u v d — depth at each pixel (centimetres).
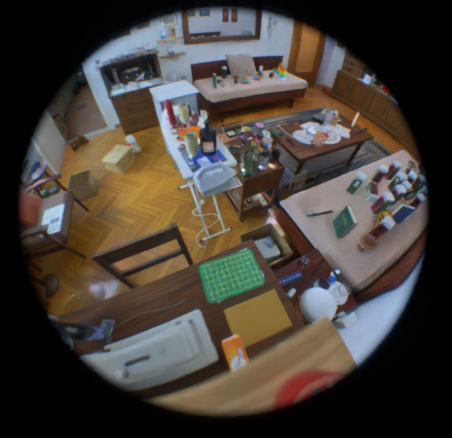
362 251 109.3
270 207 183.3
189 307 73.1
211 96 253.1
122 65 233.2
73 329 46.3
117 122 297.0
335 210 128.7
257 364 21.8
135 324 68.8
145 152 255.0
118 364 39.5
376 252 108.3
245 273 80.8
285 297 74.7
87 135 292.0
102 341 61.1
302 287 99.2
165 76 274.9
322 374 16.9
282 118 306.6
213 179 93.9
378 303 74.7
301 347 22.8
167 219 187.0
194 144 104.1
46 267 154.4
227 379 20.9
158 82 227.4
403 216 113.3
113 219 187.8
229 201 185.9
